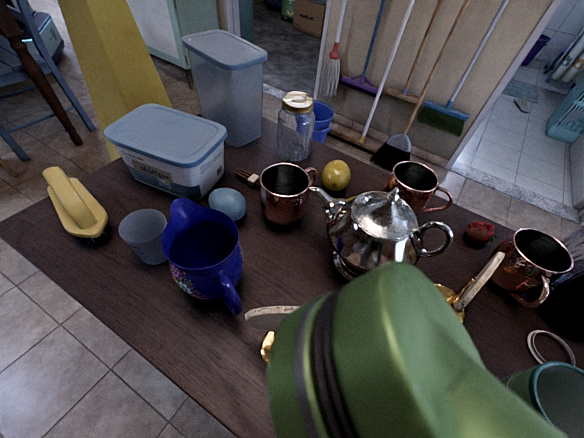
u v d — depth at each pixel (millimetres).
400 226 391
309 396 71
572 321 431
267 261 488
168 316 414
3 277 1220
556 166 2134
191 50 555
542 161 2159
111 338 1111
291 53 2978
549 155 2219
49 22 2290
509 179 1983
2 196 1482
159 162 490
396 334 63
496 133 2353
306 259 498
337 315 77
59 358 1053
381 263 390
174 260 408
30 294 1186
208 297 390
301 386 73
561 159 2199
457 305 380
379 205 392
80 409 967
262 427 343
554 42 3356
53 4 3138
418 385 57
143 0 1967
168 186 540
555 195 1920
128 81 802
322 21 3191
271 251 501
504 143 2268
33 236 473
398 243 384
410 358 61
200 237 435
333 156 685
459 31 1493
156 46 2183
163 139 502
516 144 2275
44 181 1572
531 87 2977
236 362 385
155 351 384
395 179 515
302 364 76
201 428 965
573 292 426
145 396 1005
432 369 65
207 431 961
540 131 2439
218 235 438
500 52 1462
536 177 2026
